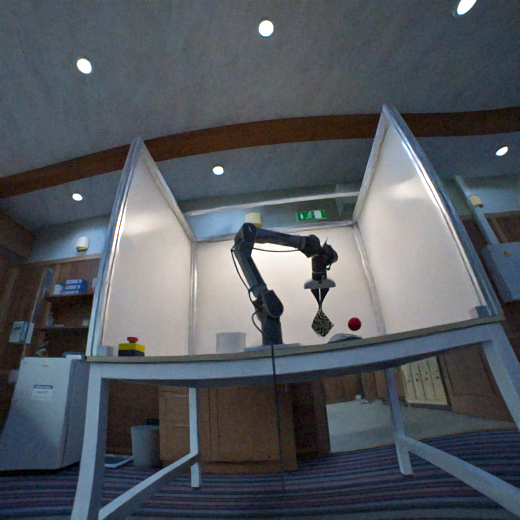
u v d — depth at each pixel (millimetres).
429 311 1077
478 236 2621
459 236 787
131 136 2338
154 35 1581
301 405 2128
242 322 1832
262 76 1931
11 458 1587
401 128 1048
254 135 2292
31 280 3021
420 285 1147
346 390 7909
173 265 1688
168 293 1553
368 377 7674
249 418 1774
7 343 2651
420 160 952
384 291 1611
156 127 2288
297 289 1884
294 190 3158
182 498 1215
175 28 1557
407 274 1274
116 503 712
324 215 2894
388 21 1564
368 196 1696
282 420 1744
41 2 1384
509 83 1961
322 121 2235
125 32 1543
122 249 1099
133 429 1862
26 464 1561
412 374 3809
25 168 2468
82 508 590
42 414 1706
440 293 981
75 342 2583
